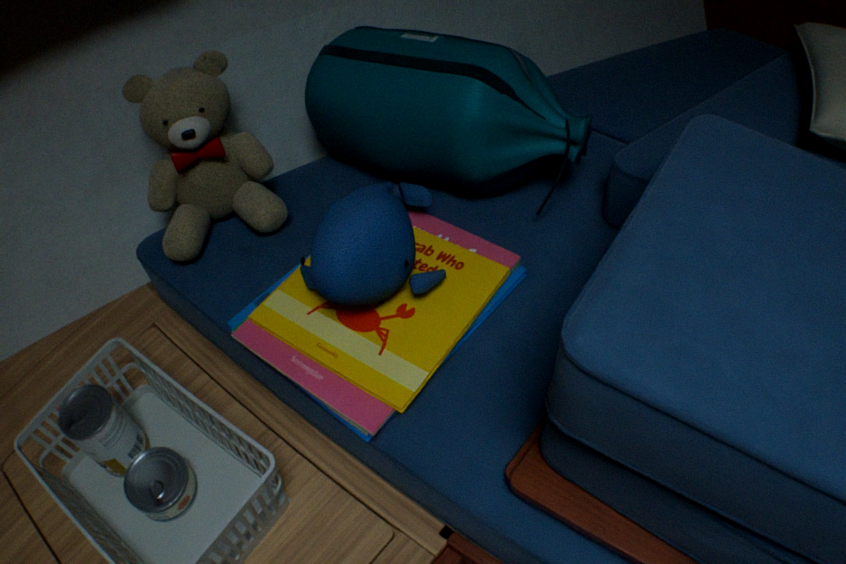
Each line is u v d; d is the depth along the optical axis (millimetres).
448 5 934
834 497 272
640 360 337
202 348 795
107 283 856
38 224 771
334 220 566
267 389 746
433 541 603
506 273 661
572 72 1029
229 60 818
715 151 463
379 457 599
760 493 314
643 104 942
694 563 436
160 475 628
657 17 1149
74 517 521
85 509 601
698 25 1213
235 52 816
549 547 496
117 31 709
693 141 477
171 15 739
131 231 850
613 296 370
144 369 688
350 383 590
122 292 871
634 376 333
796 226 395
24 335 809
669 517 422
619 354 342
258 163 740
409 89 690
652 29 1156
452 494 541
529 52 1049
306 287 667
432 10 926
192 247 728
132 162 812
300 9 827
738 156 456
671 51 1080
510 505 525
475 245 705
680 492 369
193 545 605
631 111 929
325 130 789
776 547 350
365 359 597
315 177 865
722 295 359
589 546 491
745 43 1114
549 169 833
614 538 461
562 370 369
